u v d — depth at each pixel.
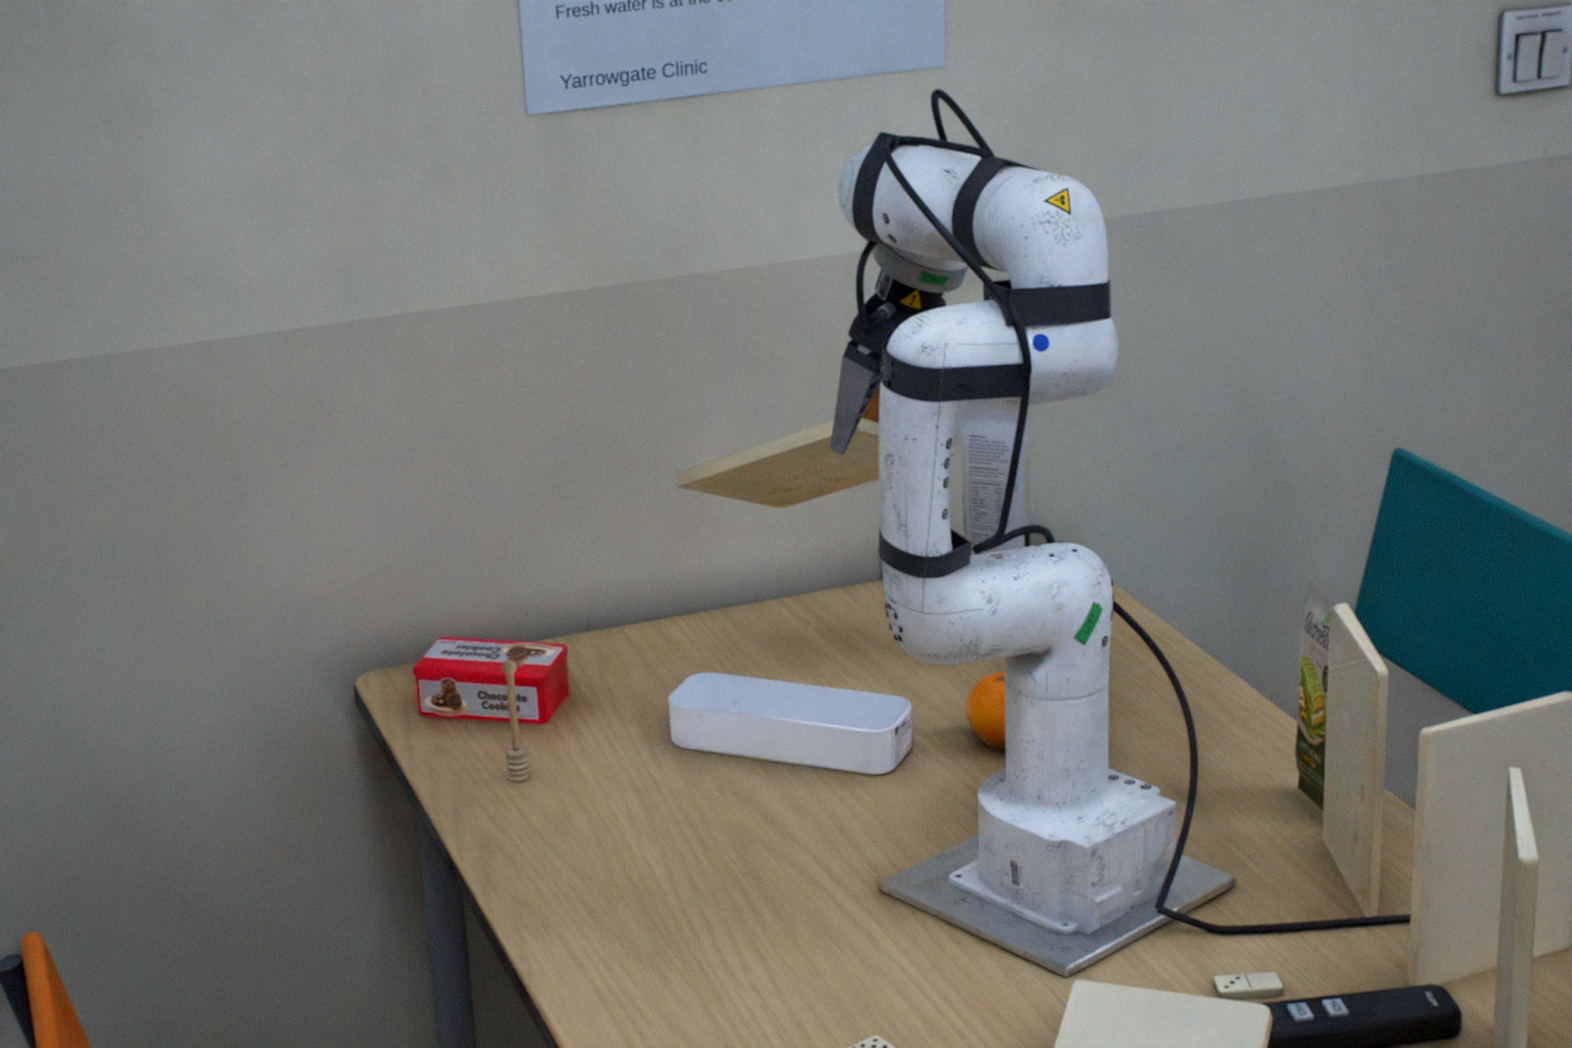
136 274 2.518
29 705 2.615
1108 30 2.774
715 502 2.793
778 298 2.744
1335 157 2.911
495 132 2.591
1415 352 3.025
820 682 2.630
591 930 2.203
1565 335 3.087
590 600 2.780
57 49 2.431
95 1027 2.745
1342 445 3.032
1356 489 3.057
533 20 2.567
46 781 2.645
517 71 2.579
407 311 2.618
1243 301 2.929
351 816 2.767
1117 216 2.845
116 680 2.637
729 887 2.260
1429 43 2.906
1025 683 2.140
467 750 2.521
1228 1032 1.969
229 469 2.608
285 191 2.541
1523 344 3.071
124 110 2.468
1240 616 3.058
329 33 2.508
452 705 2.580
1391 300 2.993
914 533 2.050
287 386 2.601
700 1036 2.049
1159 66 2.806
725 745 2.486
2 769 2.626
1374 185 2.939
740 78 2.655
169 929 2.738
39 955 2.016
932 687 2.609
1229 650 3.068
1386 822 2.321
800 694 2.525
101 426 2.553
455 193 2.597
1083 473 2.930
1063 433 2.906
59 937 2.701
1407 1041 2.000
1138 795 2.198
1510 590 2.724
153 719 2.662
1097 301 2.031
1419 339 3.021
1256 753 2.452
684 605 2.818
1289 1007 2.009
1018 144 2.780
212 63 2.481
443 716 2.587
